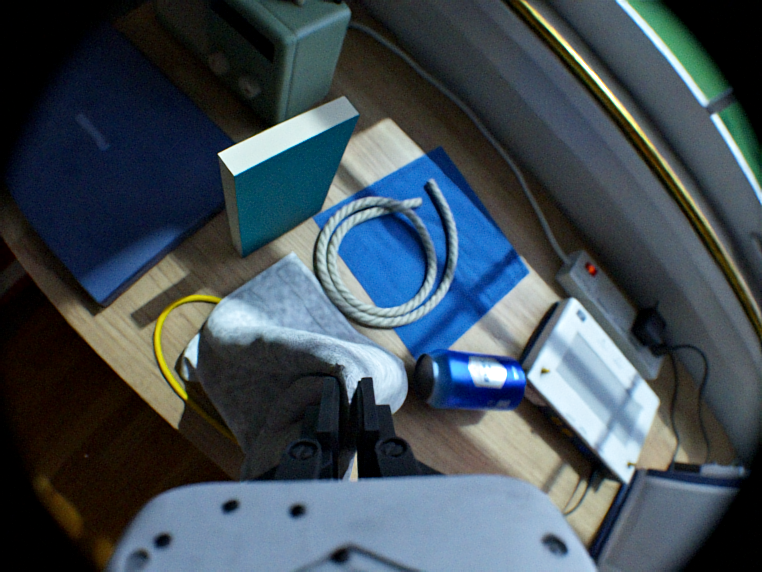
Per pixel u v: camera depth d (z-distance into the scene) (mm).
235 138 404
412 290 441
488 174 527
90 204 315
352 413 147
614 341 537
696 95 380
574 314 475
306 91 395
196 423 332
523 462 446
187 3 331
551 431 471
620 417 470
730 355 527
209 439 333
